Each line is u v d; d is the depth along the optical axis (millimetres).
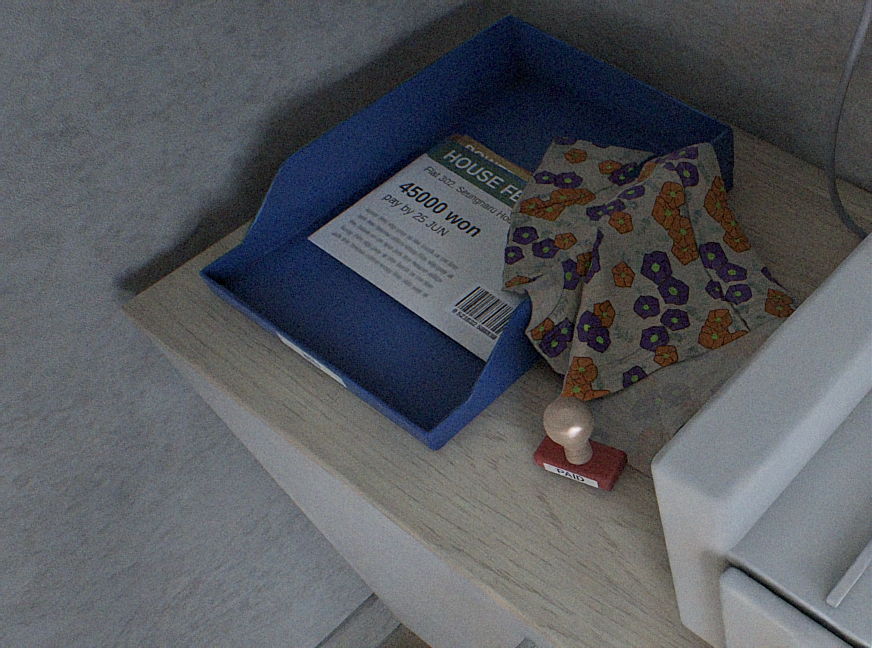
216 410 817
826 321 457
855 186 797
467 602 714
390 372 680
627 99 794
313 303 714
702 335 681
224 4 701
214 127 743
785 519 446
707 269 712
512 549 610
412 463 643
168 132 716
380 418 663
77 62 644
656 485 427
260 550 1030
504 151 808
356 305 713
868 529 444
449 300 710
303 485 821
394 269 726
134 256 745
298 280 726
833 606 420
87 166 683
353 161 762
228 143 759
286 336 673
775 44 746
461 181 780
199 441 888
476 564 603
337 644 1219
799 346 449
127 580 905
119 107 679
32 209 668
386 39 827
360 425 659
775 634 433
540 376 684
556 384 681
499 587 595
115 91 672
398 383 675
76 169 678
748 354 672
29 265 686
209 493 930
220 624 1040
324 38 779
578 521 621
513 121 829
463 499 629
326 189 755
